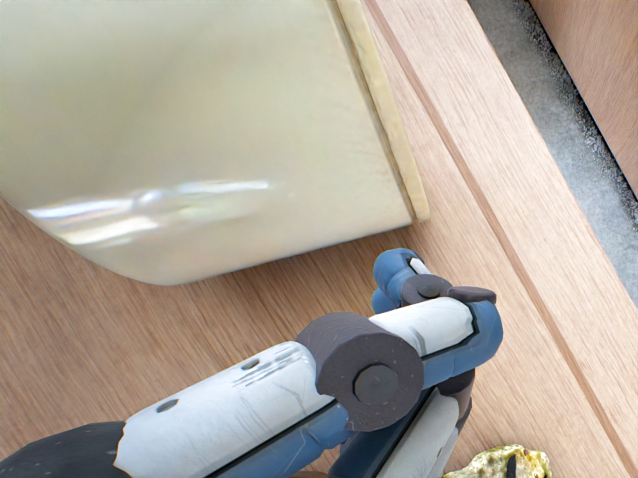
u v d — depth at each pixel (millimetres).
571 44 650
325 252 172
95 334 154
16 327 150
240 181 103
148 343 157
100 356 154
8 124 84
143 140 91
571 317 190
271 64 92
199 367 160
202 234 111
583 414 188
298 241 129
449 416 67
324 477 145
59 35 82
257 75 92
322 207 118
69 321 153
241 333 163
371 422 50
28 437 148
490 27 744
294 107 97
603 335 192
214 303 162
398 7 185
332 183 112
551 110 756
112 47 84
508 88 192
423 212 138
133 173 94
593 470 187
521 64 751
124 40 84
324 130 102
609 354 192
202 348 160
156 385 157
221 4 87
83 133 88
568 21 628
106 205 97
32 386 149
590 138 765
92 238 101
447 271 181
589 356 190
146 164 94
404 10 185
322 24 92
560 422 185
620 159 689
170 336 159
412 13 186
